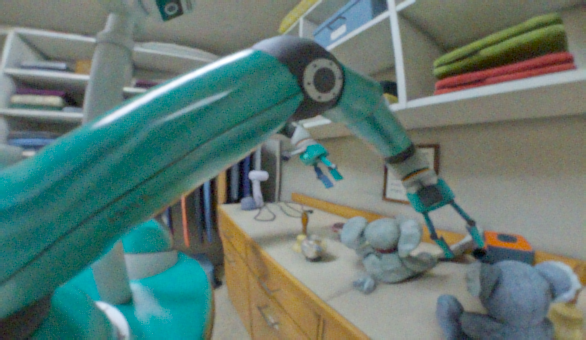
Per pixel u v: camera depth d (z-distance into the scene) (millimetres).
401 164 353
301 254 602
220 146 120
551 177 394
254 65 122
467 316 220
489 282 199
